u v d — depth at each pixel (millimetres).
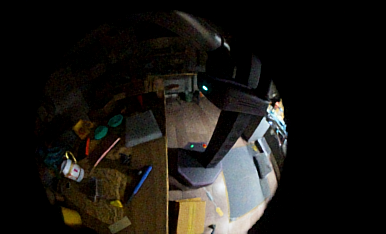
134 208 155
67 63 680
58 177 167
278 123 301
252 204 420
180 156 883
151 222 130
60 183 192
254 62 87
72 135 706
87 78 1584
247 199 508
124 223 127
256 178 614
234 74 175
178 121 1641
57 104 839
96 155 266
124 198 173
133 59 1464
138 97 391
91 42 765
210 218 556
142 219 136
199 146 919
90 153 292
